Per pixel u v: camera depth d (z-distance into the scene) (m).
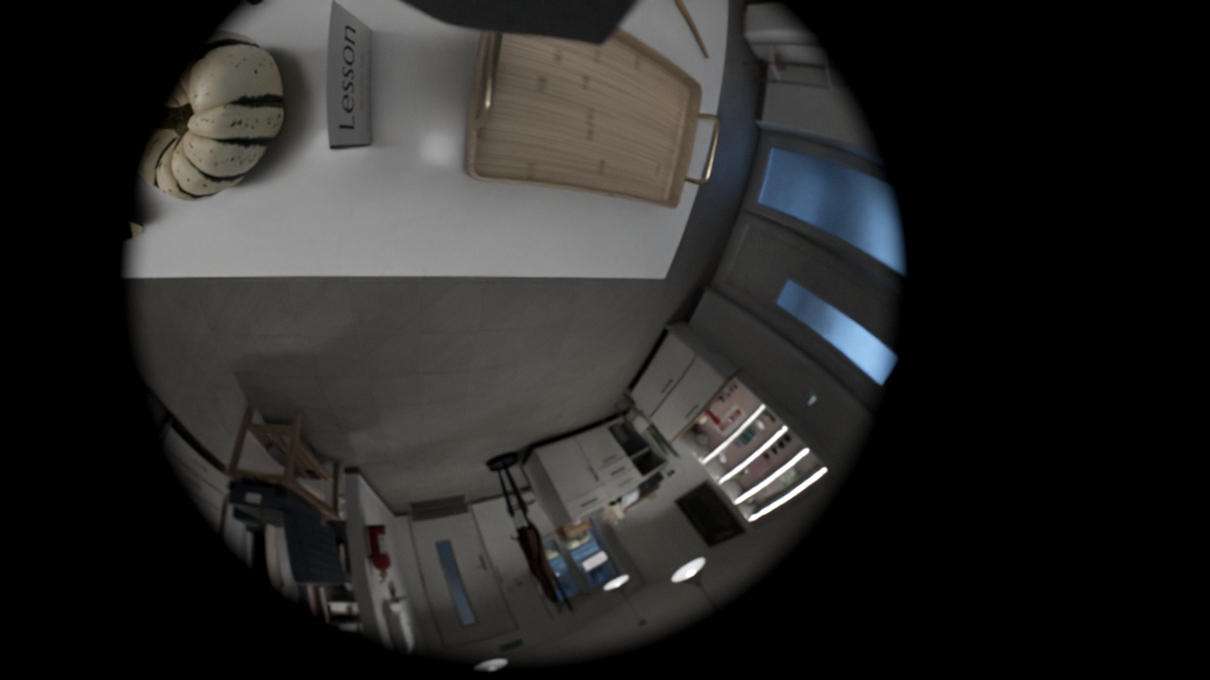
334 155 0.158
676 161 0.274
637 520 2.290
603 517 1.911
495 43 0.114
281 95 0.099
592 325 1.632
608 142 0.234
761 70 1.069
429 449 1.748
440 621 1.207
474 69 0.163
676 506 1.858
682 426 1.741
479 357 1.396
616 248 0.317
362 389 1.211
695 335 1.988
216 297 0.662
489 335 1.340
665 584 1.409
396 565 1.545
